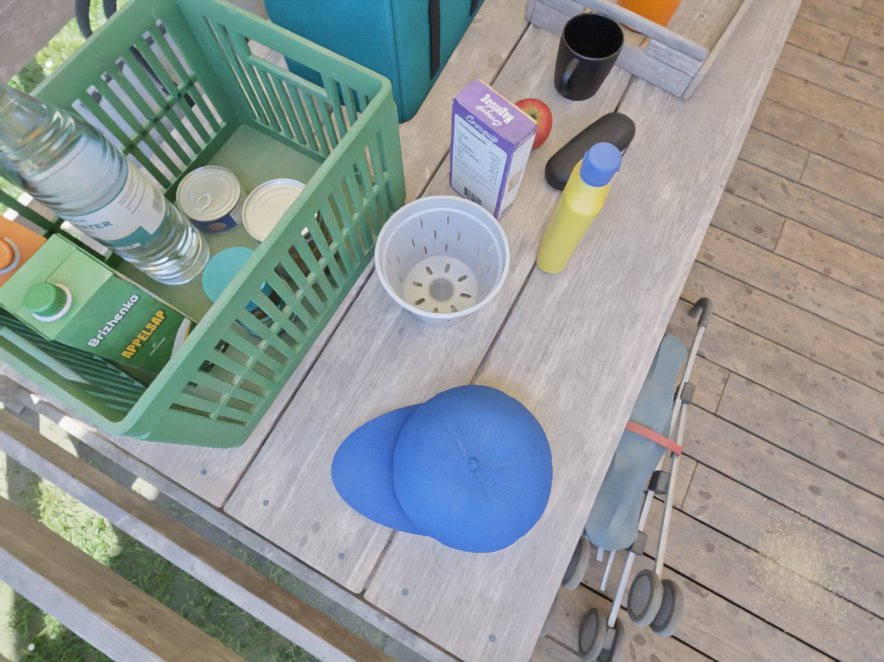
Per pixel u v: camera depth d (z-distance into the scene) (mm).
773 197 1535
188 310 598
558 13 712
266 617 749
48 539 599
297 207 402
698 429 1311
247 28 480
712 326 1401
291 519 532
